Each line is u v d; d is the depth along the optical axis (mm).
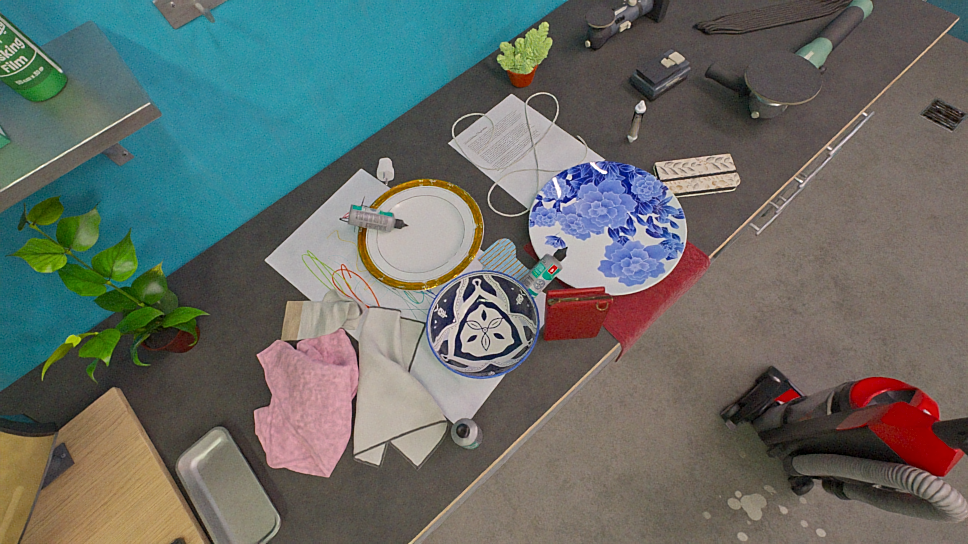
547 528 1497
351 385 818
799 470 1148
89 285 721
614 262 882
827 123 1000
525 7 1173
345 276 941
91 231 676
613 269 876
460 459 773
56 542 751
